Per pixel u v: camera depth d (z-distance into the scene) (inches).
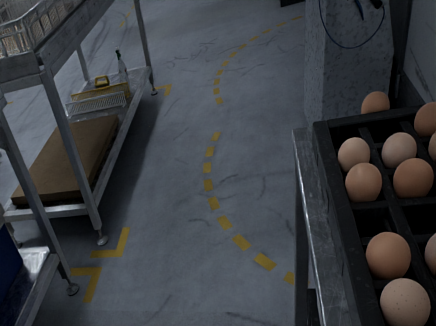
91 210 77.54
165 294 67.04
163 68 144.82
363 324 14.85
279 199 75.09
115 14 234.78
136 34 189.07
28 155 126.71
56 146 98.21
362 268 16.58
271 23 143.14
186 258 71.59
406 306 14.22
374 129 23.93
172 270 70.54
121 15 227.93
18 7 90.89
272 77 112.30
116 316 66.94
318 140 23.86
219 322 59.74
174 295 66.27
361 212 19.47
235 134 96.67
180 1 208.11
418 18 61.72
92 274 76.39
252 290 62.05
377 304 15.24
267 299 60.01
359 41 68.12
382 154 21.38
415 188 18.70
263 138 91.59
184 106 116.69
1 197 111.61
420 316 14.13
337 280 18.41
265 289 61.43
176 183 89.57
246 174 83.85
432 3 56.66
